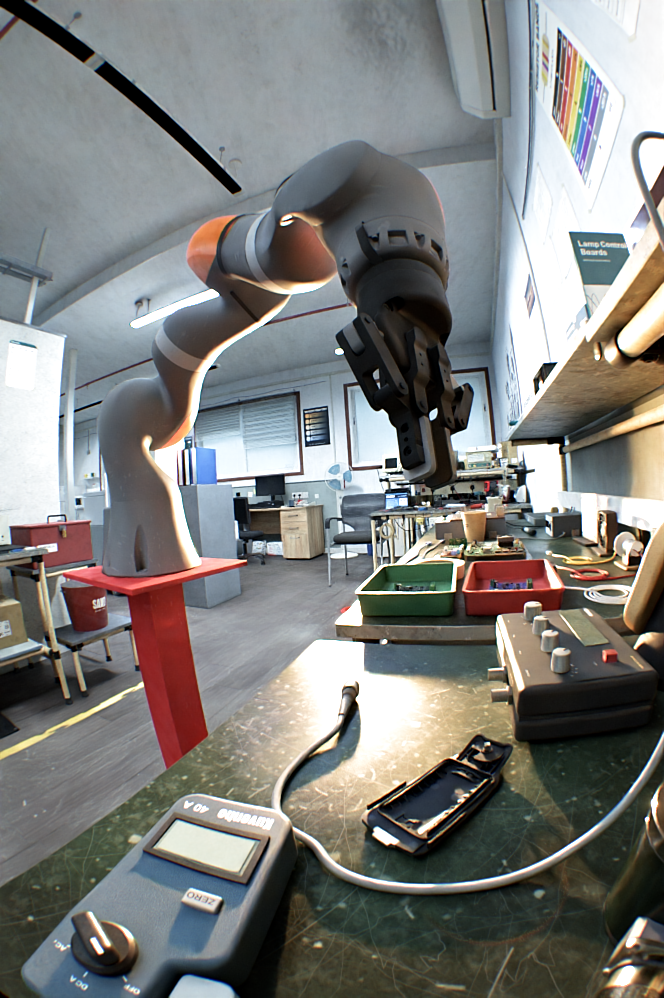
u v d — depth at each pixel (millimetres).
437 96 1304
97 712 1360
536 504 2499
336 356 5615
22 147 1076
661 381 582
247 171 1844
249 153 1690
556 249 1175
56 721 1216
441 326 284
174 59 920
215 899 83
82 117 1075
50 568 1654
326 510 5919
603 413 948
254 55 1001
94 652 2040
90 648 2097
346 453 5802
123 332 3849
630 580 516
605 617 394
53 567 1674
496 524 1152
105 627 1708
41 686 1492
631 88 324
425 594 490
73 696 1461
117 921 63
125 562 733
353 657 385
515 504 2666
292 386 6061
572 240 484
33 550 1341
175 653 821
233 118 1395
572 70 469
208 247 527
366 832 150
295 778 197
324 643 429
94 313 3255
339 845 141
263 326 4318
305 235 414
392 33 915
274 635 2476
